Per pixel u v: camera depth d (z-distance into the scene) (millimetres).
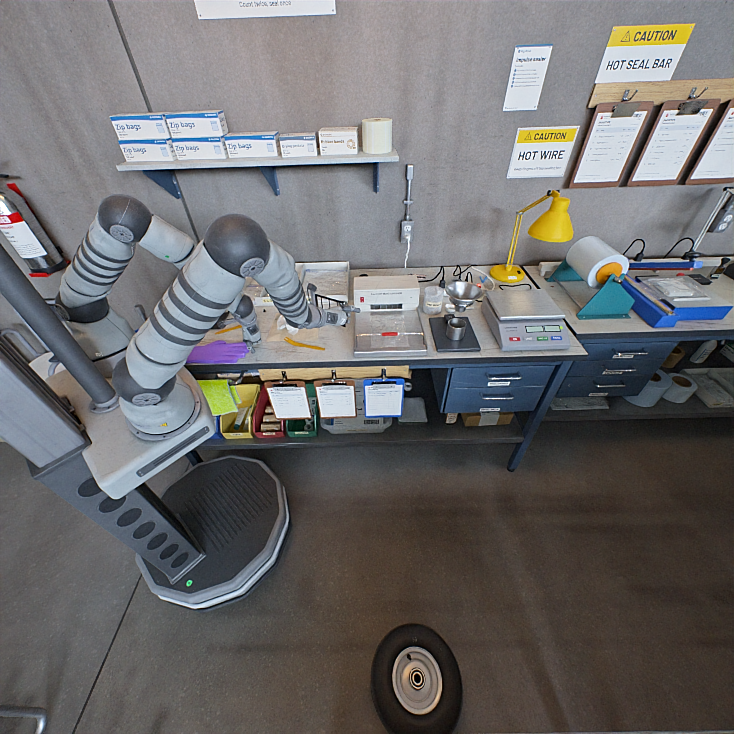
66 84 1328
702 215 1693
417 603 1433
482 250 1805
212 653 1328
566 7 1200
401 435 1700
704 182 1550
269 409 1779
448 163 1526
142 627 1397
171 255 815
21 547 1648
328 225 1708
